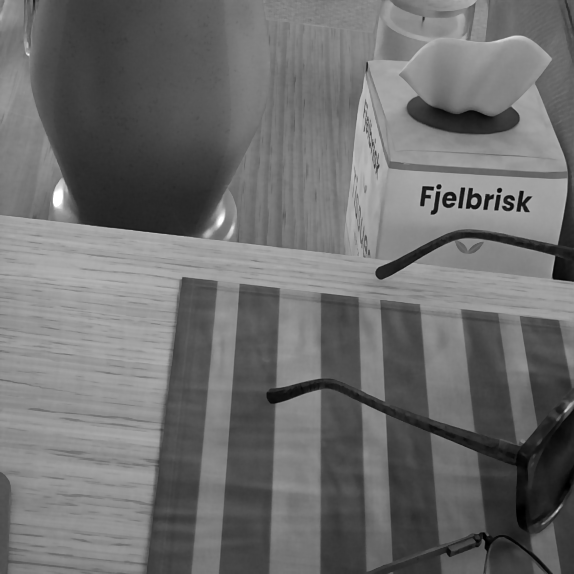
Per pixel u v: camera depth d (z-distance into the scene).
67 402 0.641
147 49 0.888
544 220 0.898
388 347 0.693
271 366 0.673
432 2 1.129
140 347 0.674
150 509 0.598
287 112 1.171
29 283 0.701
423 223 0.892
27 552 0.574
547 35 1.372
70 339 0.673
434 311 0.718
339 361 0.681
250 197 1.074
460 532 0.606
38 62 0.930
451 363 0.689
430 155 0.883
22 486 0.600
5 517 0.581
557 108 1.279
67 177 0.964
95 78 0.898
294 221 1.057
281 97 1.188
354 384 0.670
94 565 0.572
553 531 0.612
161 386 0.656
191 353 0.674
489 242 0.902
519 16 1.455
